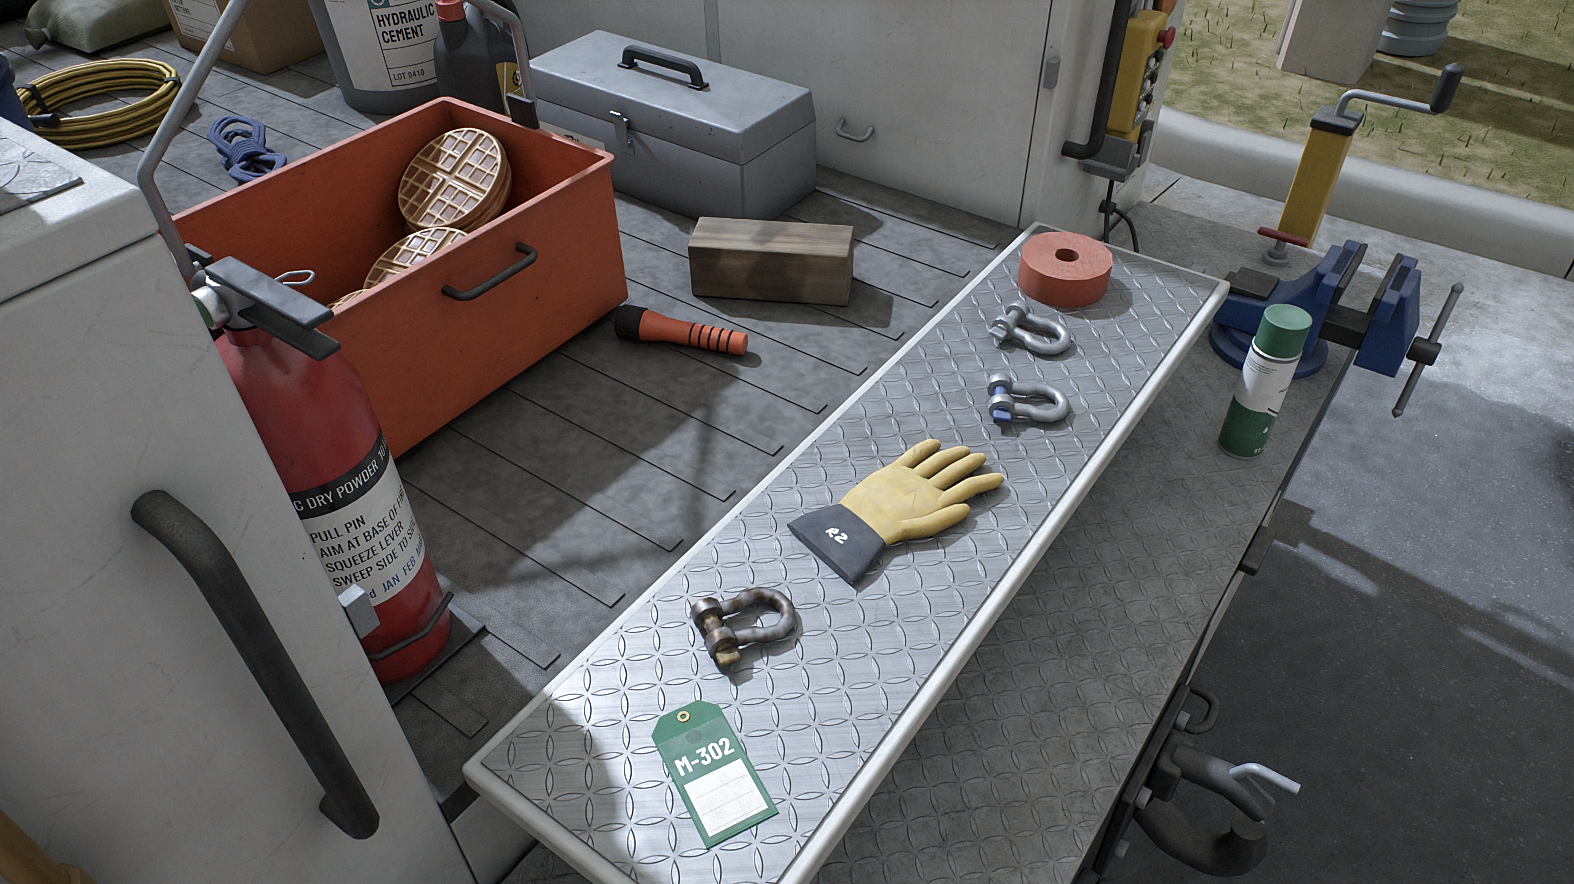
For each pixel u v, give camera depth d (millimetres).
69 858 658
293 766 789
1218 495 1500
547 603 1141
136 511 599
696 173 1686
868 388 1350
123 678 639
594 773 939
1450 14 3961
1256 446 1536
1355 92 1862
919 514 1141
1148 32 1614
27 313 516
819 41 1749
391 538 956
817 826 898
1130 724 1221
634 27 1983
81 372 548
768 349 1481
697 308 1560
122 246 541
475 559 1191
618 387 1422
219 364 611
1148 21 1617
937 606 1076
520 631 1109
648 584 1159
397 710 1041
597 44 1862
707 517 1235
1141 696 1249
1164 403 1656
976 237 1695
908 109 1719
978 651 1302
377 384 1219
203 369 604
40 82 2091
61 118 2099
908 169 1788
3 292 503
